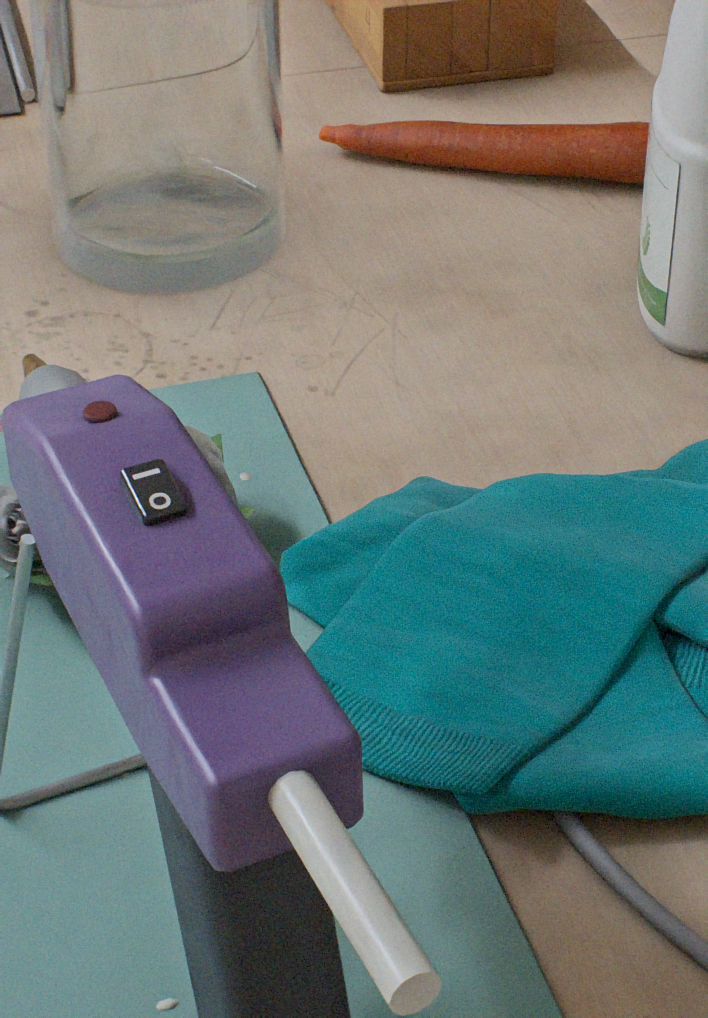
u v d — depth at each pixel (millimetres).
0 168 882
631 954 524
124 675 438
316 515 673
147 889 535
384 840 552
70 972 511
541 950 525
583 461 708
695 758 564
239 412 723
